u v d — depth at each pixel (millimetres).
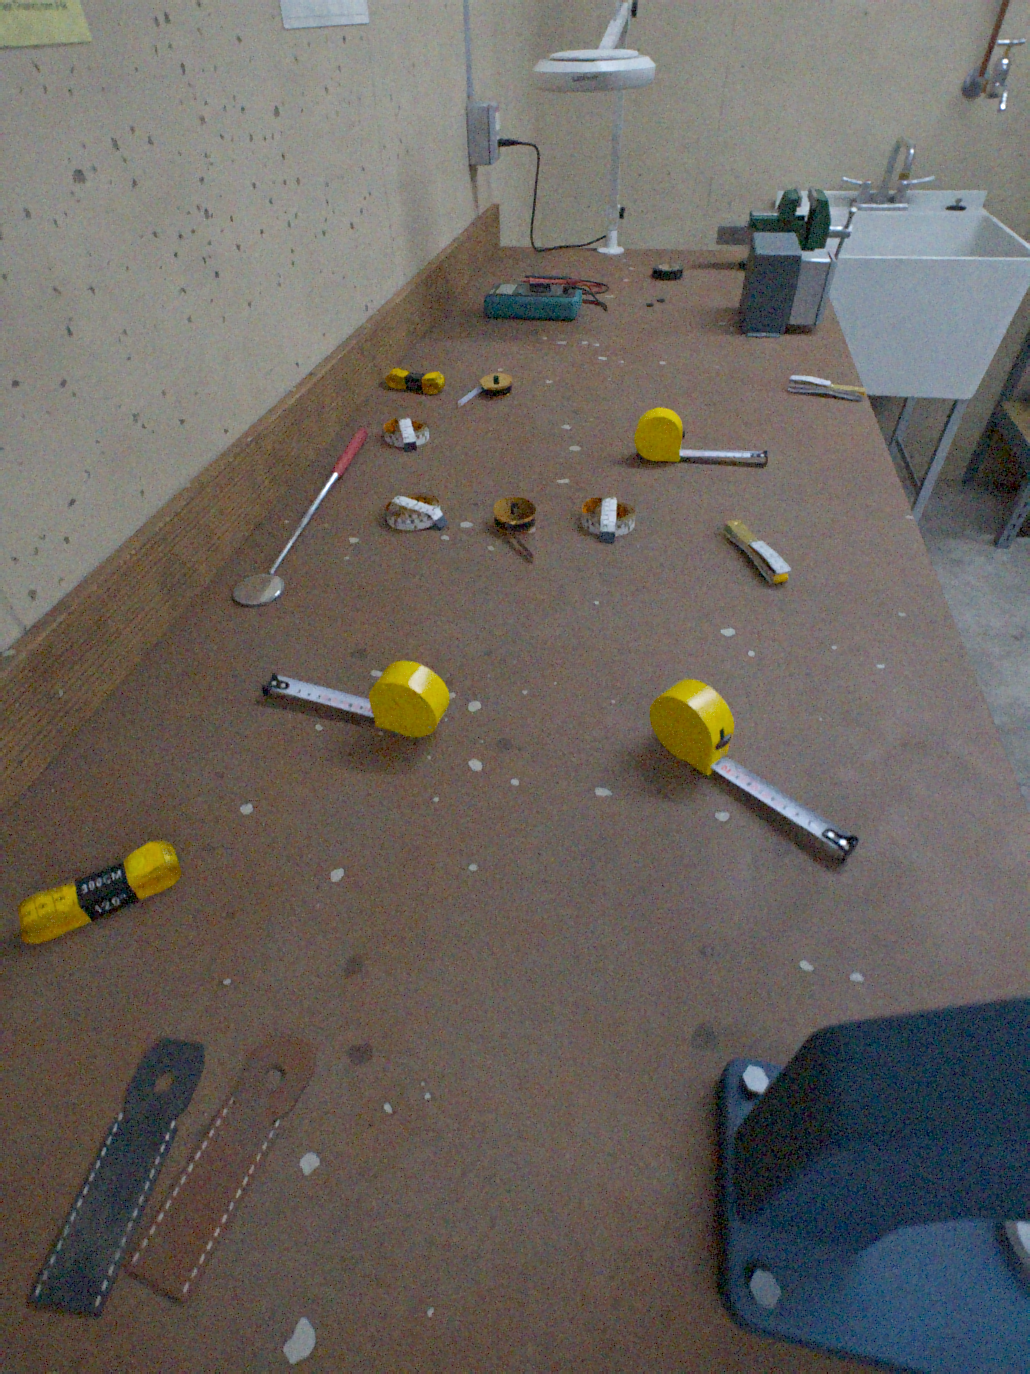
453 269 1451
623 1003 428
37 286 542
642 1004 428
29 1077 409
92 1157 379
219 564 775
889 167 2066
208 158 715
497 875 494
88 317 592
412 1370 317
